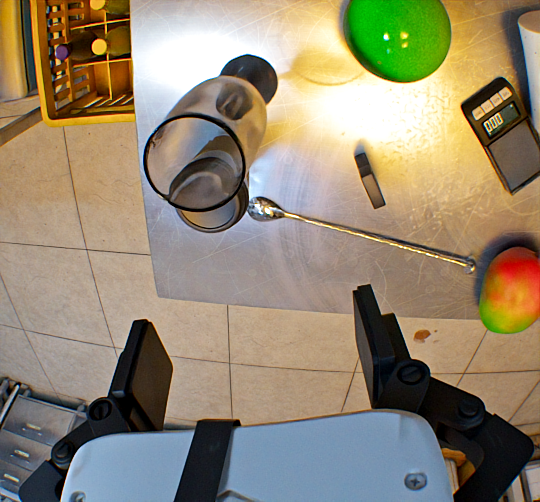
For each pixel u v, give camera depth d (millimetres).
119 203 1455
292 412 2101
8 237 1610
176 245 487
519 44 301
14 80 783
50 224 1542
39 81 682
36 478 108
